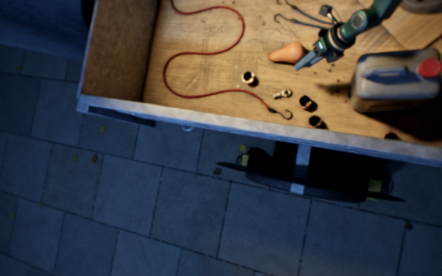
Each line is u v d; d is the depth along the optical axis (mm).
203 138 1697
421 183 1353
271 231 1542
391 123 963
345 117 1007
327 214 1467
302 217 1501
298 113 1055
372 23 703
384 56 788
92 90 1002
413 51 770
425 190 1346
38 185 2041
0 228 2122
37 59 2130
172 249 1704
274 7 1111
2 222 2121
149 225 1760
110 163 1876
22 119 2132
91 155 1925
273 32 1105
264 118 1091
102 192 1878
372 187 1338
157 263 1726
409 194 1365
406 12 964
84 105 944
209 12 1191
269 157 1162
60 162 1997
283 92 1064
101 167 1896
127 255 1790
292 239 1508
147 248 1753
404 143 665
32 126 2098
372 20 699
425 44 940
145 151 1806
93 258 1862
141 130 1826
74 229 1922
